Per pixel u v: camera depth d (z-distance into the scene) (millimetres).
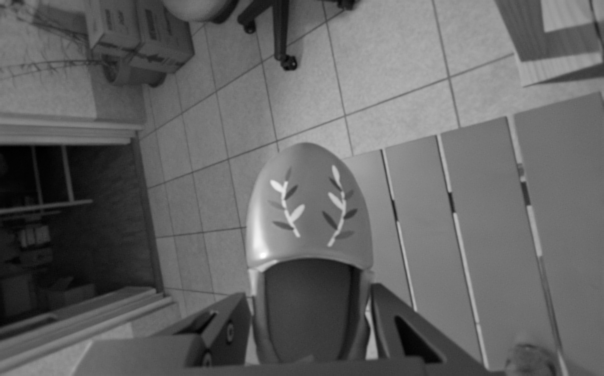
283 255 122
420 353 106
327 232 127
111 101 2187
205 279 2034
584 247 274
